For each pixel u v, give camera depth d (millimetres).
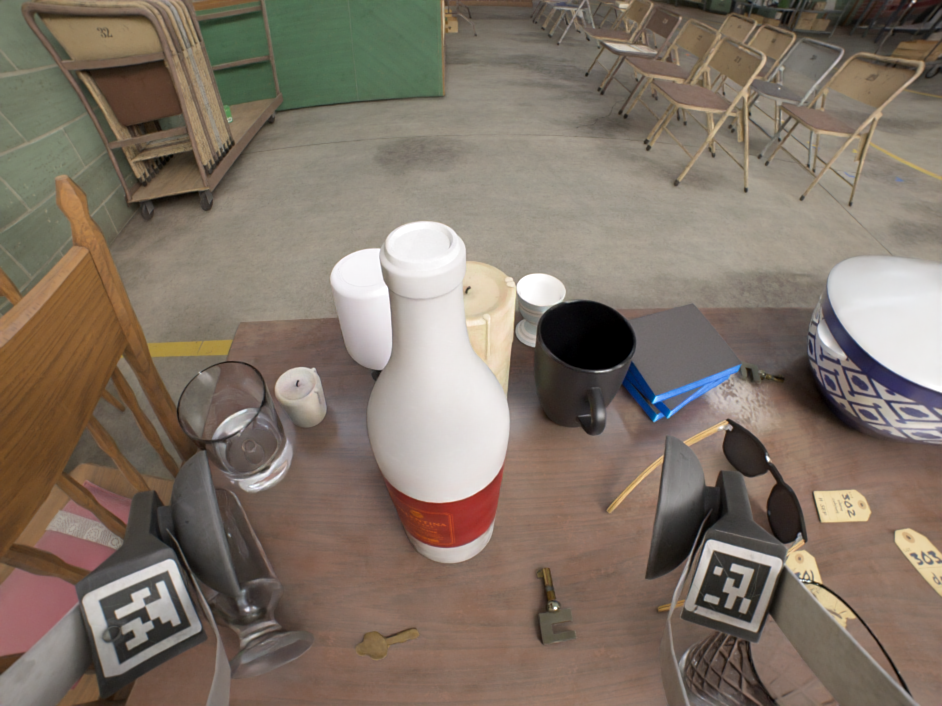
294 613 335
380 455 256
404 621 337
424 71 2997
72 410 332
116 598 69
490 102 3097
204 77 1916
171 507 102
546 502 410
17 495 278
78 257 327
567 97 3229
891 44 7492
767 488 405
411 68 2974
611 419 469
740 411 471
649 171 2423
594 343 456
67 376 324
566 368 378
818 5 7904
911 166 2942
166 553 79
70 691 500
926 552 346
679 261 1871
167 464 539
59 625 62
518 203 2143
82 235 330
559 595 351
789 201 2330
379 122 2854
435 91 3114
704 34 2282
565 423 445
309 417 448
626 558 370
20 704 57
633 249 1917
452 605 347
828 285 421
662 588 349
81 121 1749
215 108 2088
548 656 316
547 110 3008
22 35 1523
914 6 7654
